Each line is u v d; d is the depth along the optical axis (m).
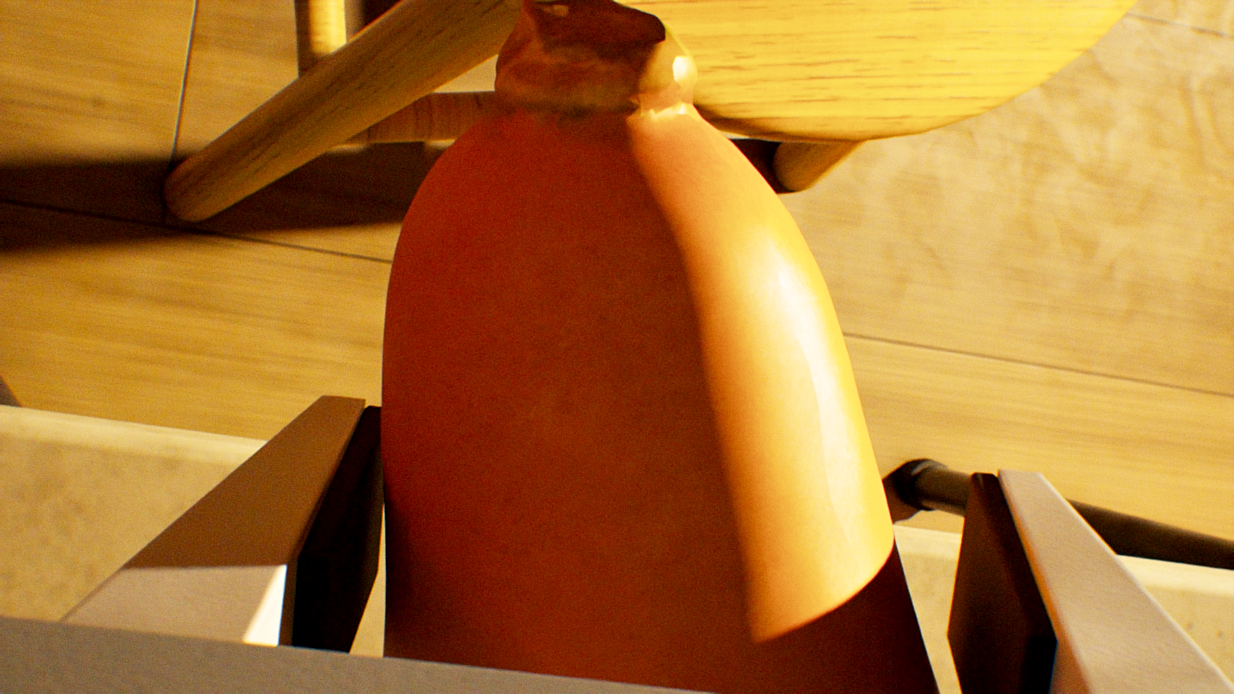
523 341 0.155
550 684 0.100
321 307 1.163
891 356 1.251
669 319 0.154
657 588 0.155
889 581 0.166
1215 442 1.309
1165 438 1.300
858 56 0.754
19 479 0.403
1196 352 1.302
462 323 0.157
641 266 0.154
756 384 0.156
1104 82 1.276
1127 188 1.284
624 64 0.159
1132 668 0.144
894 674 0.164
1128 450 1.294
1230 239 1.304
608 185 0.156
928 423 1.259
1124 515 1.048
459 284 0.158
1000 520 0.171
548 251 0.155
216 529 0.150
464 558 0.159
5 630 0.100
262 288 1.154
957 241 1.257
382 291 1.171
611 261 0.154
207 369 1.149
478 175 0.160
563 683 0.101
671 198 0.156
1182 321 1.298
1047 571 0.159
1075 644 0.146
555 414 0.155
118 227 1.133
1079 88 1.272
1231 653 0.472
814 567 0.159
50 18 1.118
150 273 1.138
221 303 1.149
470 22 0.807
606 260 0.154
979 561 0.172
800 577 0.158
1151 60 1.283
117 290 1.135
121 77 1.129
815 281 0.164
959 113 0.766
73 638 0.100
